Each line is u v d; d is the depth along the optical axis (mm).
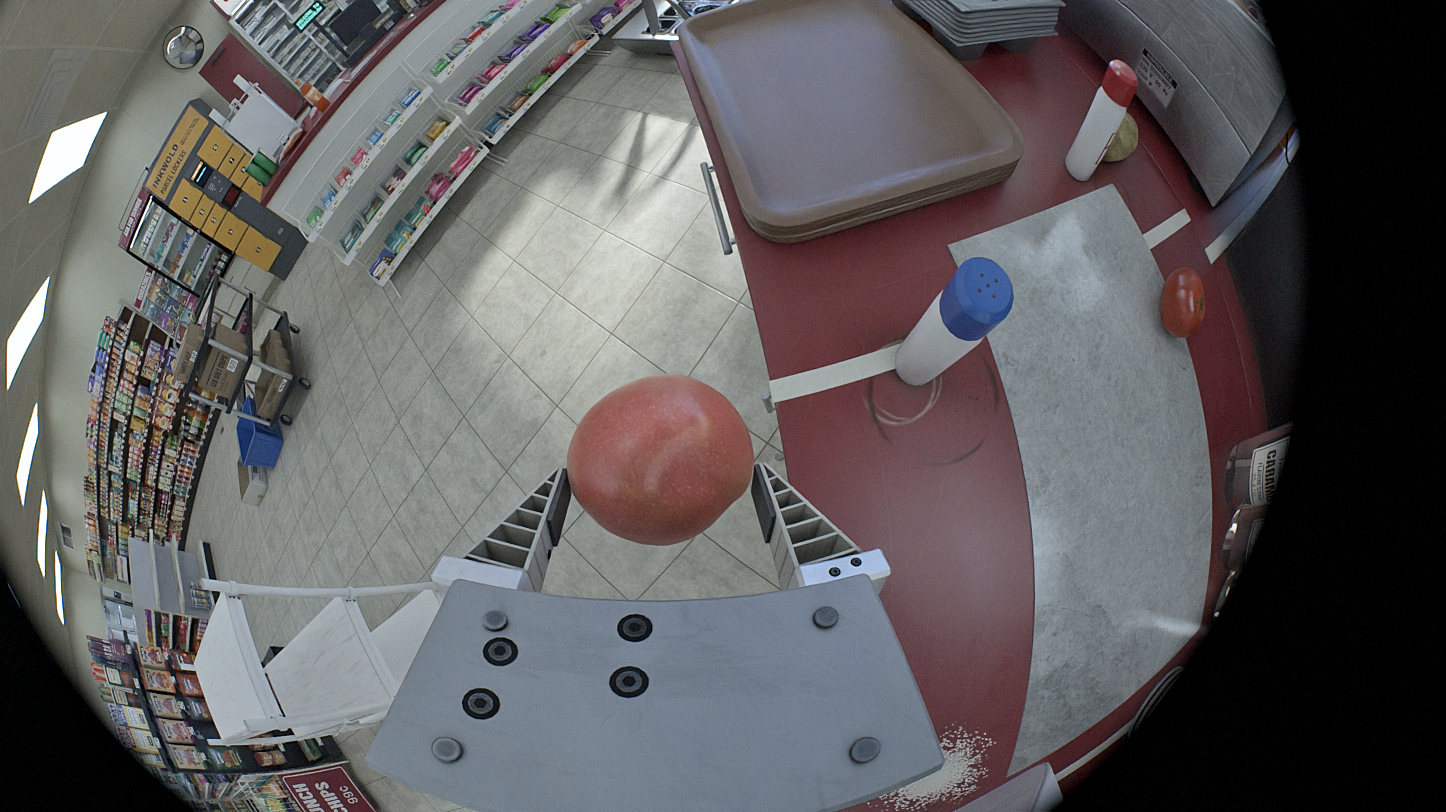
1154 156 153
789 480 251
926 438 219
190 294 2415
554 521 129
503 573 95
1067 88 251
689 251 1396
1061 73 261
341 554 1340
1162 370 104
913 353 209
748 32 473
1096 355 160
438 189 1915
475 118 2108
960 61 341
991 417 199
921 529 188
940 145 288
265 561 1526
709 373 1165
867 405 251
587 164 1844
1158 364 110
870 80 355
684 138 1673
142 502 1802
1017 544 140
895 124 319
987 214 263
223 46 1767
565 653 59
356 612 678
